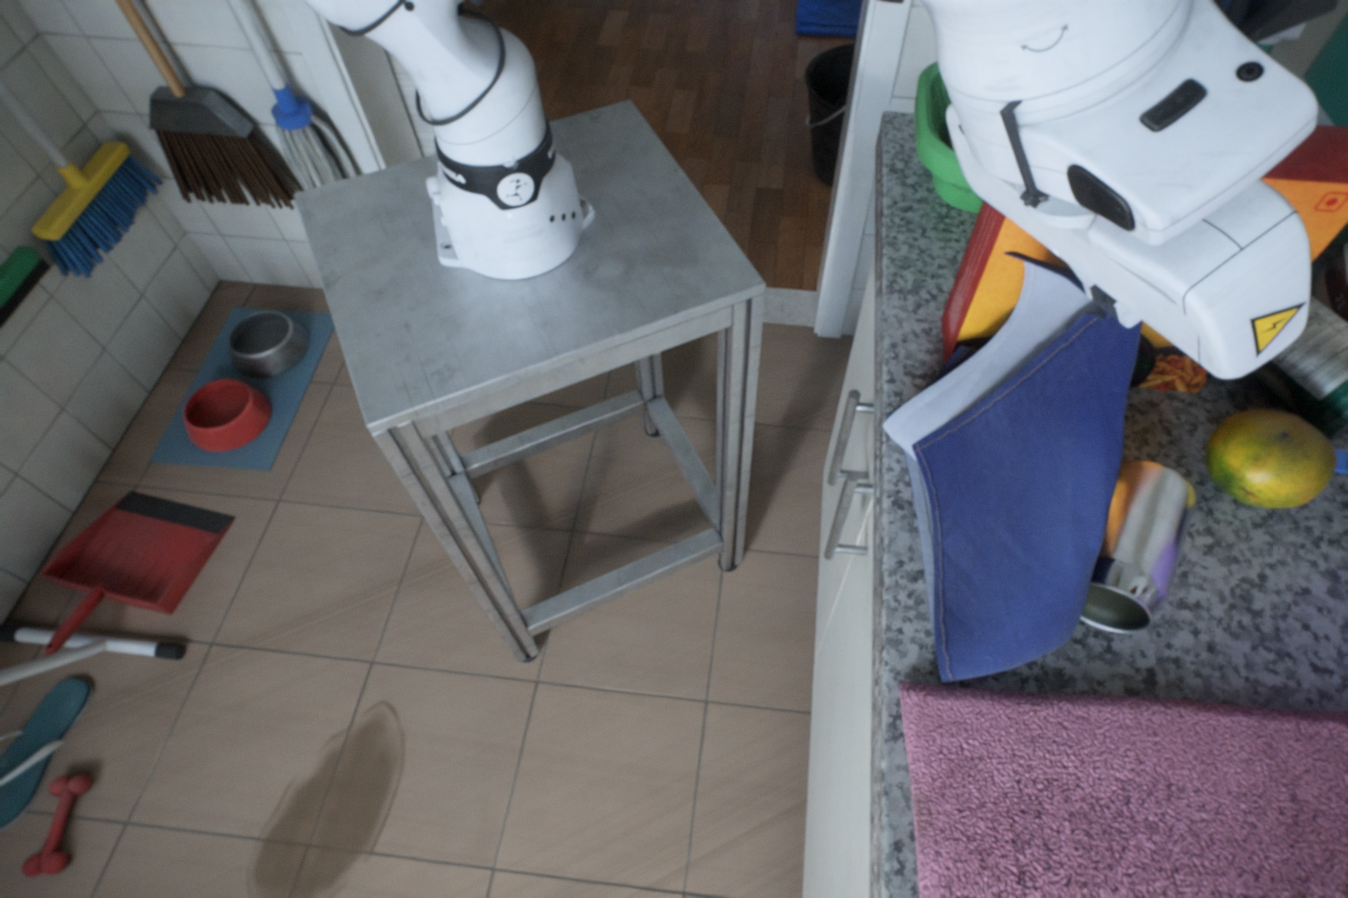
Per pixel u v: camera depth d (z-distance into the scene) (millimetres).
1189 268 304
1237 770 494
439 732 1360
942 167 724
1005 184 412
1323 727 509
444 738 1355
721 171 2171
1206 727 508
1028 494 509
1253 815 481
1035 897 457
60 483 1541
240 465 1640
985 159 329
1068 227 355
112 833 1269
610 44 2503
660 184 979
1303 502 569
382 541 1555
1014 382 522
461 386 807
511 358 827
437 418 820
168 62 1385
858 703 797
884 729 517
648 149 1016
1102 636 551
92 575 1504
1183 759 497
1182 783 490
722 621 1476
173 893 1225
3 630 1418
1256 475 566
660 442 1689
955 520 568
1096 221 333
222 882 1234
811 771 1176
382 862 1251
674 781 1323
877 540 620
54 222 1408
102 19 1376
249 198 1692
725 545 1416
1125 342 446
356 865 1248
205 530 1556
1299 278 308
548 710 1383
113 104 1524
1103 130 280
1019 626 509
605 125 1042
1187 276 304
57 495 1537
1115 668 539
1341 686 535
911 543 589
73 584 1449
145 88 1486
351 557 1535
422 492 902
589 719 1376
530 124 772
